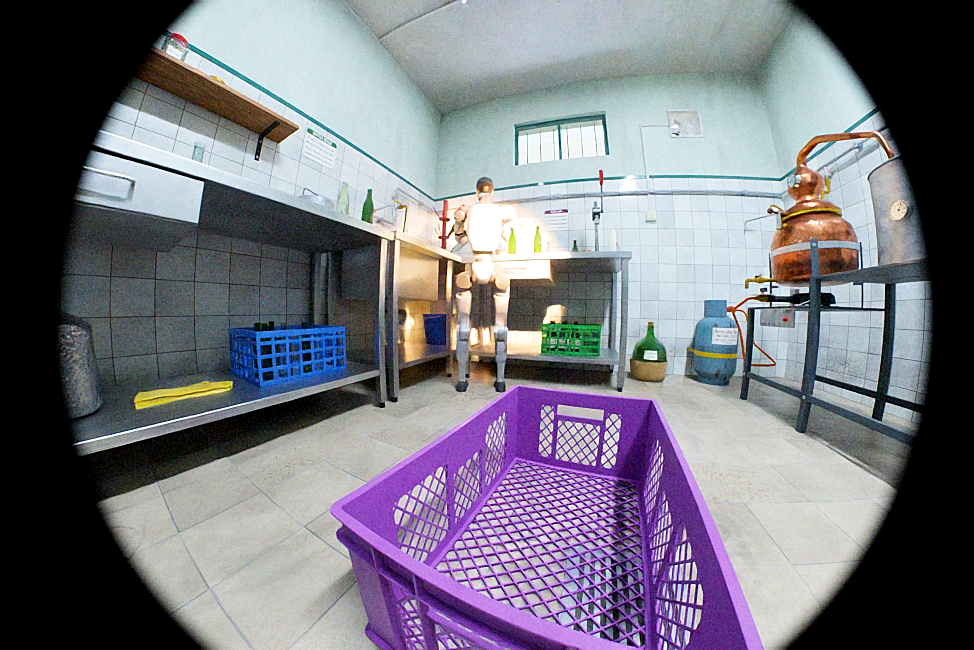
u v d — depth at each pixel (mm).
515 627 136
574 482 625
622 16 1249
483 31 1489
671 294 1809
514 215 1626
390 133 1824
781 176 1406
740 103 1474
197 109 646
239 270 949
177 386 598
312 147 1216
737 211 1581
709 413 1018
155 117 517
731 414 974
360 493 258
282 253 1152
